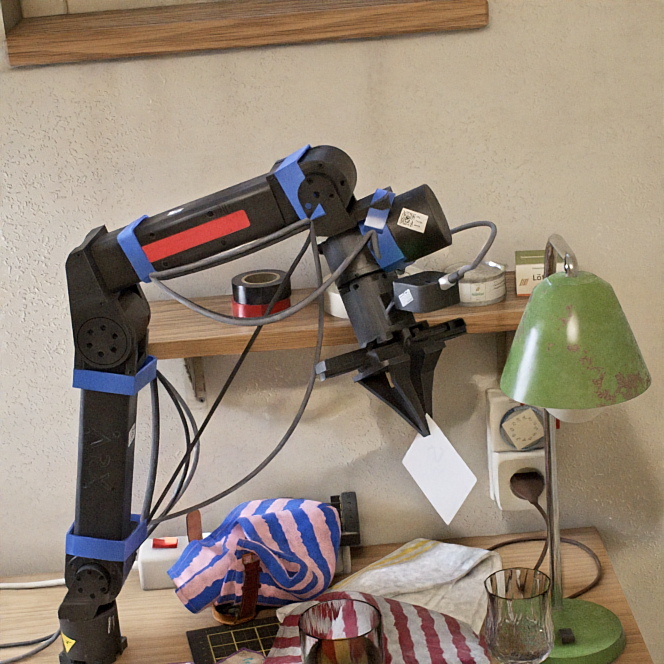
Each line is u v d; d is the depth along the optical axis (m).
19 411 1.835
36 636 1.759
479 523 1.898
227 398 1.837
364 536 1.899
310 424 1.850
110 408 1.586
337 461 1.866
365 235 1.483
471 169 1.758
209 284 1.792
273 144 1.742
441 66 1.720
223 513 1.884
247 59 1.712
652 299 1.813
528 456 1.771
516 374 1.405
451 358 1.829
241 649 1.692
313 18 1.680
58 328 1.804
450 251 1.788
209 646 1.705
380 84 1.725
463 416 1.853
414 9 1.680
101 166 1.745
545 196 1.770
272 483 1.873
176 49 1.686
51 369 1.819
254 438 1.854
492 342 1.824
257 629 1.731
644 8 1.706
